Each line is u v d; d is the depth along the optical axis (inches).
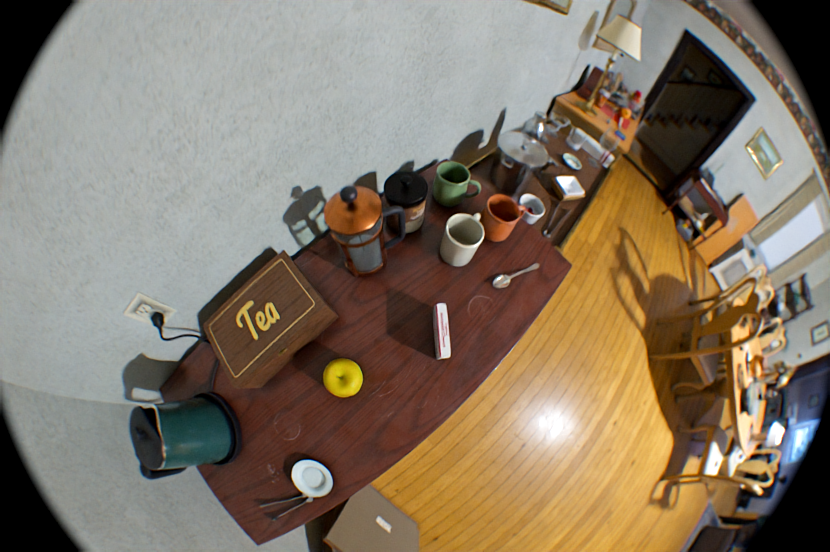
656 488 30.86
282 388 17.04
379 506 33.70
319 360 18.25
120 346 9.84
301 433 15.67
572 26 20.50
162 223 9.68
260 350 14.72
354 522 25.35
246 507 11.70
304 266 21.49
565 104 37.08
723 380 29.67
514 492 38.28
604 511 31.84
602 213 72.21
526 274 22.11
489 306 20.71
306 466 14.22
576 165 34.19
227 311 15.62
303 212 19.70
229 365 14.01
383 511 32.88
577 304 57.63
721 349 24.90
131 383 11.99
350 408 16.88
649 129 97.89
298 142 14.22
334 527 21.71
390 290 20.95
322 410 16.63
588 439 42.66
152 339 13.02
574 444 42.48
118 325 9.20
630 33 16.37
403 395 17.53
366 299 20.53
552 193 31.12
